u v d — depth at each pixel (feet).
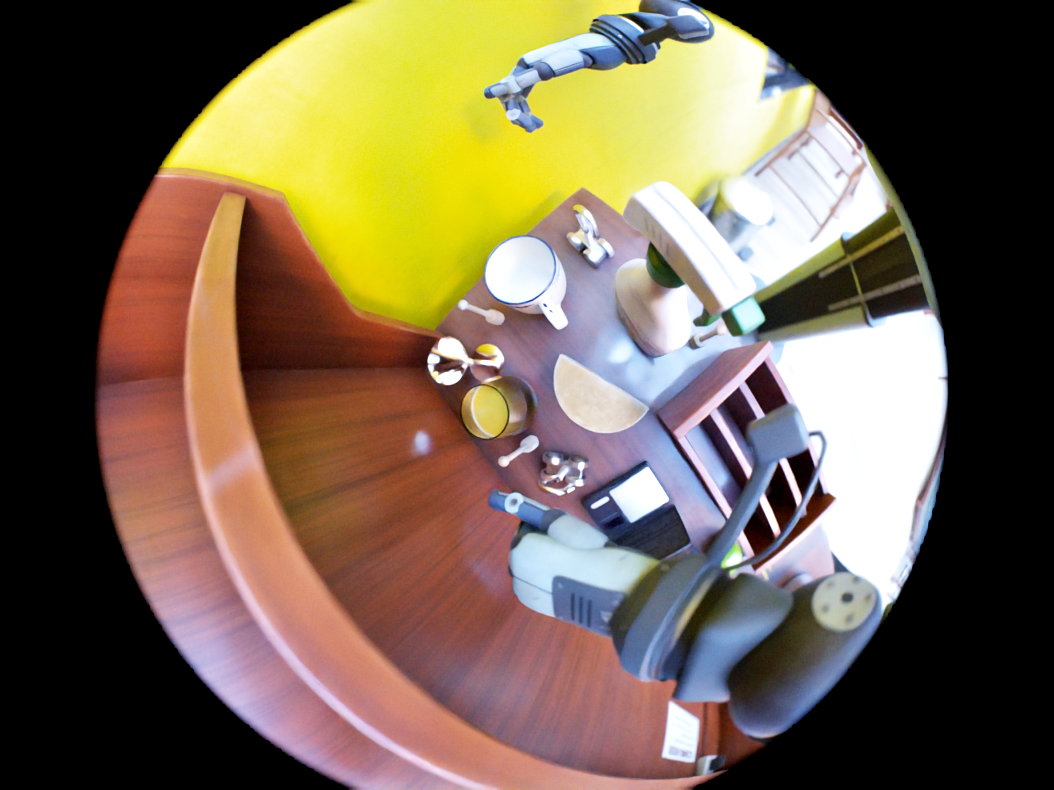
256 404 0.591
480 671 0.548
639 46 0.210
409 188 0.825
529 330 1.324
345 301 0.761
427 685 0.415
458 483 1.161
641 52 0.234
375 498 0.787
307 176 0.489
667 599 0.232
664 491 1.104
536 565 0.409
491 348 1.392
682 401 0.925
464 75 0.459
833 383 2.470
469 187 1.006
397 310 1.444
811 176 1.834
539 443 1.352
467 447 1.397
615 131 1.037
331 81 0.239
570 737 0.420
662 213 0.320
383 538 0.707
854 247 0.561
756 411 0.684
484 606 0.776
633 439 1.188
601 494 1.214
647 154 1.357
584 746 0.386
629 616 0.255
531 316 1.314
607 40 0.224
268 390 0.656
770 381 0.691
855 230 1.579
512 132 0.818
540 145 0.960
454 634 0.613
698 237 0.302
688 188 2.187
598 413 1.146
